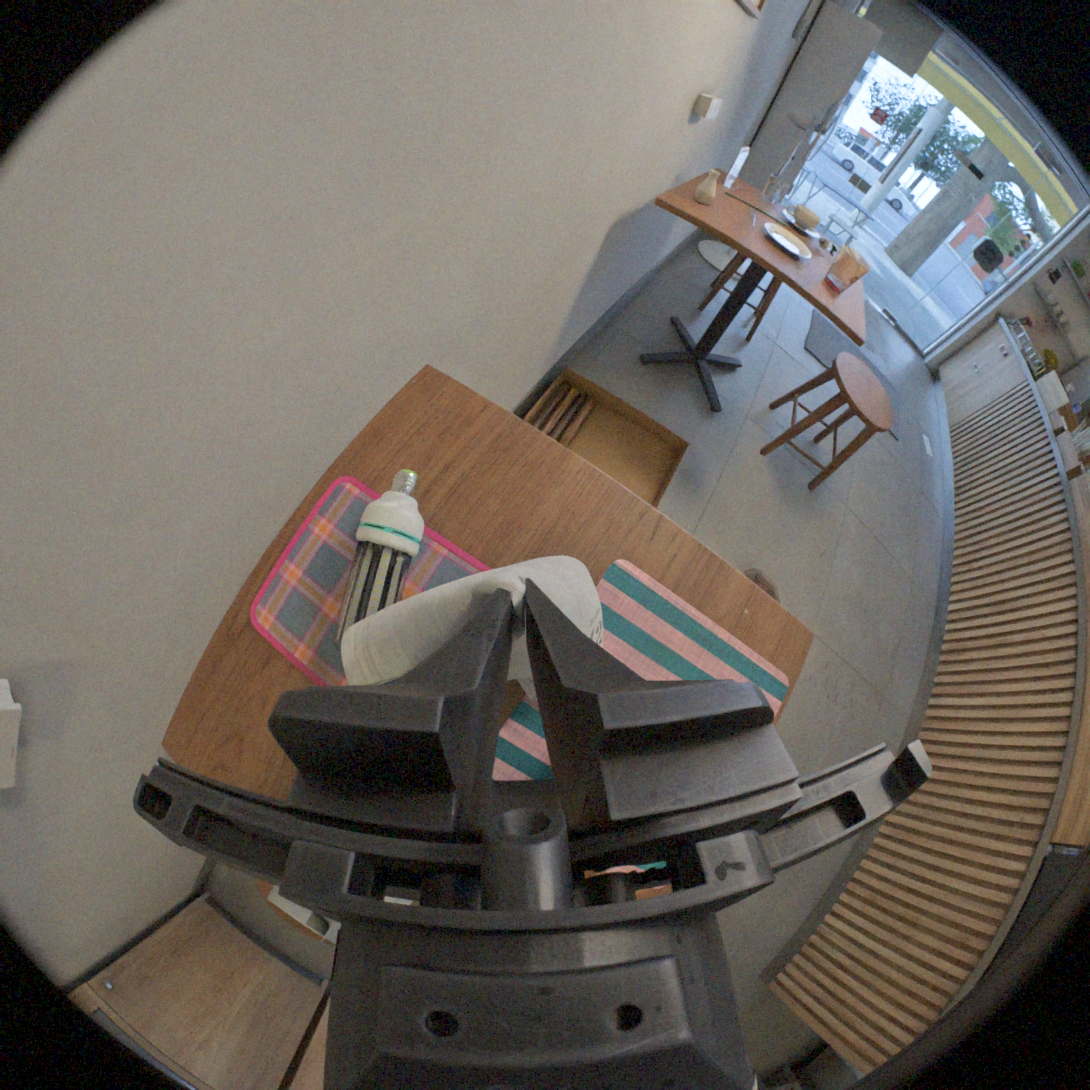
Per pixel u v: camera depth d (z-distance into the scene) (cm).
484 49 15.6
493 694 8.8
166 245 12.0
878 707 108.5
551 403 118.3
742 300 96.4
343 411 44.7
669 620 38.3
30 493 10.1
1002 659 71.6
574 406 119.1
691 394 130.5
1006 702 60.0
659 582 39.4
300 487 45.6
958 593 112.2
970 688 81.7
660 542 40.5
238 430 30.2
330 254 26.2
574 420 117.4
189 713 29.1
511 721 34.1
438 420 41.2
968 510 120.3
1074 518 45.8
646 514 41.1
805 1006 41.6
